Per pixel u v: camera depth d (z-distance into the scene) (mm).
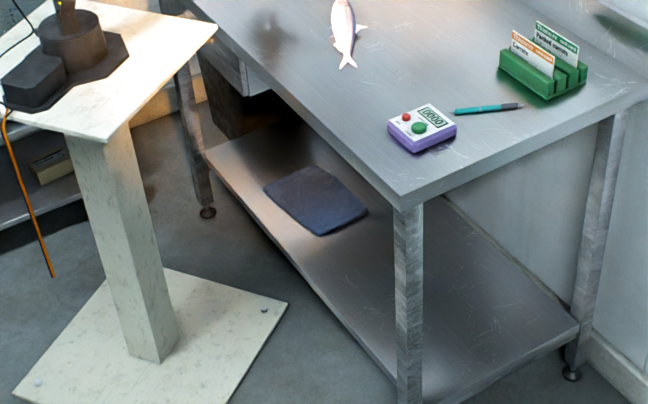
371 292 2409
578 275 2224
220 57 2248
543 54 1806
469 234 2547
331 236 2573
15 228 3012
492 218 2657
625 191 2112
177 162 3216
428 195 1678
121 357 2570
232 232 2937
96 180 2154
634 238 2148
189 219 2994
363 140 1763
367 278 2447
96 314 2695
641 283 2188
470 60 1942
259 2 2173
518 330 2287
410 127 1737
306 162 2820
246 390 2477
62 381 2520
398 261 1826
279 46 2026
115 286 2394
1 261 2901
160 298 2459
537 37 1899
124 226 2224
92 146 2084
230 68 2216
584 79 1847
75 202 3090
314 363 2531
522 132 1753
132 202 2233
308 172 2764
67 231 2986
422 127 1720
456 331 2296
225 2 2182
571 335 2299
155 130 3361
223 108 3185
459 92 1860
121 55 1987
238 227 2952
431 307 2359
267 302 2690
